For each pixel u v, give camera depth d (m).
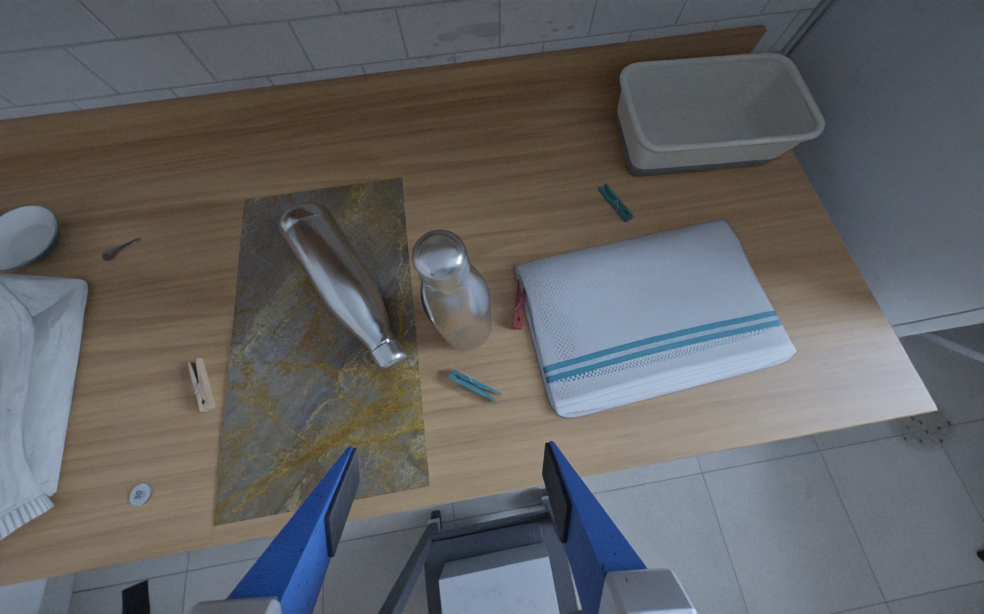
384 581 1.113
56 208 0.545
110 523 0.401
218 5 0.440
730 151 0.500
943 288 0.489
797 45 0.636
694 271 0.485
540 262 0.485
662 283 0.489
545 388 0.447
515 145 0.581
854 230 0.590
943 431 1.252
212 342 0.472
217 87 0.538
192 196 0.551
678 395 0.445
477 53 0.556
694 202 0.541
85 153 0.581
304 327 0.476
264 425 0.434
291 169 0.567
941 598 1.090
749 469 1.215
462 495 0.409
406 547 1.144
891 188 0.530
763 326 0.464
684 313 0.470
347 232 0.525
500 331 0.474
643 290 0.479
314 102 0.572
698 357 0.454
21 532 0.399
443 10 0.488
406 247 0.516
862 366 0.456
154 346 0.470
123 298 0.494
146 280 0.503
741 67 0.539
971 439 1.243
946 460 1.221
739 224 0.528
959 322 0.479
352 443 0.426
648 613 0.083
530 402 0.443
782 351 0.453
